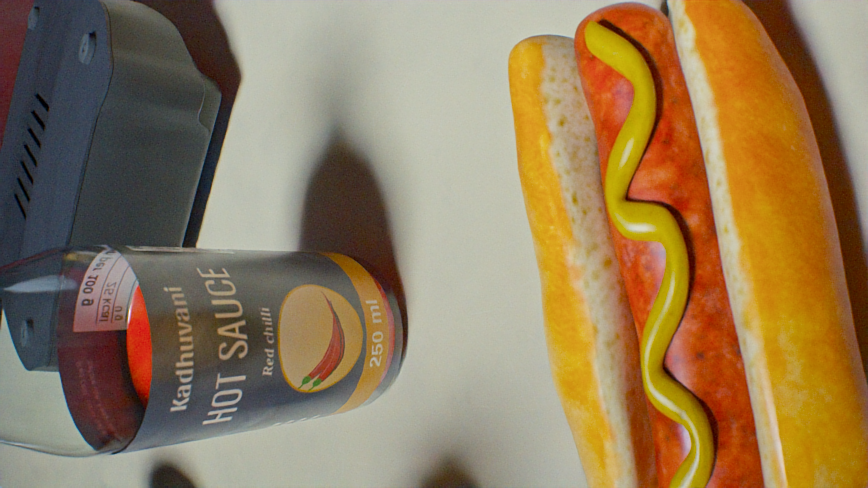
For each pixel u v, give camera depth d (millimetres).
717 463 129
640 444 142
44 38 345
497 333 213
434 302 229
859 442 124
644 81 134
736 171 129
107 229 282
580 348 146
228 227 300
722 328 133
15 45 714
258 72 291
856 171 152
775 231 127
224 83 306
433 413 227
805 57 160
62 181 286
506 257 212
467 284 221
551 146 151
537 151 152
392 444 238
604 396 141
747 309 126
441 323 227
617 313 147
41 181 314
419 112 235
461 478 219
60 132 297
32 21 363
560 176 150
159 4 346
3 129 724
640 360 147
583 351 145
